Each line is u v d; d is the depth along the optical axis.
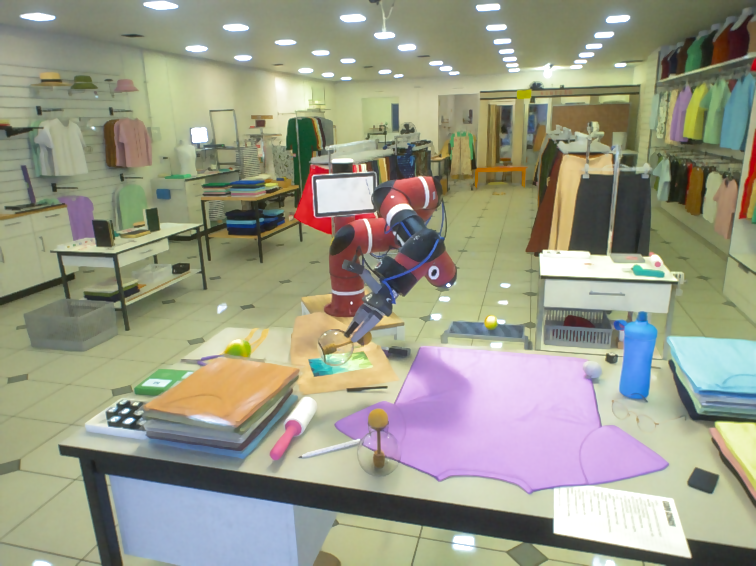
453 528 1.074
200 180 7.742
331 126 9.276
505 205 9.948
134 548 1.392
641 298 2.564
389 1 4.841
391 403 1.384
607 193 2.941
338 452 1.188
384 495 1.057
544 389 1.426
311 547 1.341
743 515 0.969
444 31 6.597
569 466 1.111
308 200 3.861
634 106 11.755
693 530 0.938
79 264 4.289
